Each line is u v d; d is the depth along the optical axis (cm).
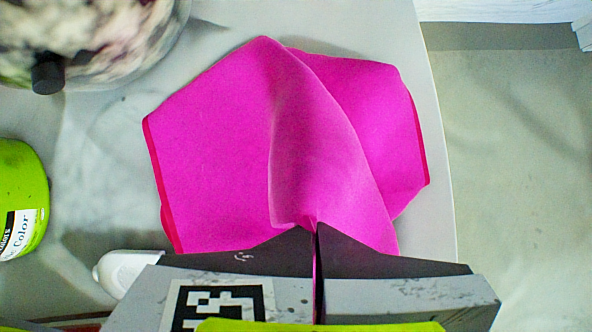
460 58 94.7
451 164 92.6
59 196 20.7
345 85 18.7
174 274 6.8
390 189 18.9
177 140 20.3
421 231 19.7
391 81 18.7
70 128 21.0
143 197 20.5
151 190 20.5
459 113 93.5
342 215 14.7
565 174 90.5
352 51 20.6
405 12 20.7
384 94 18.8
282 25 20.9
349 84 18.6
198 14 21.2
